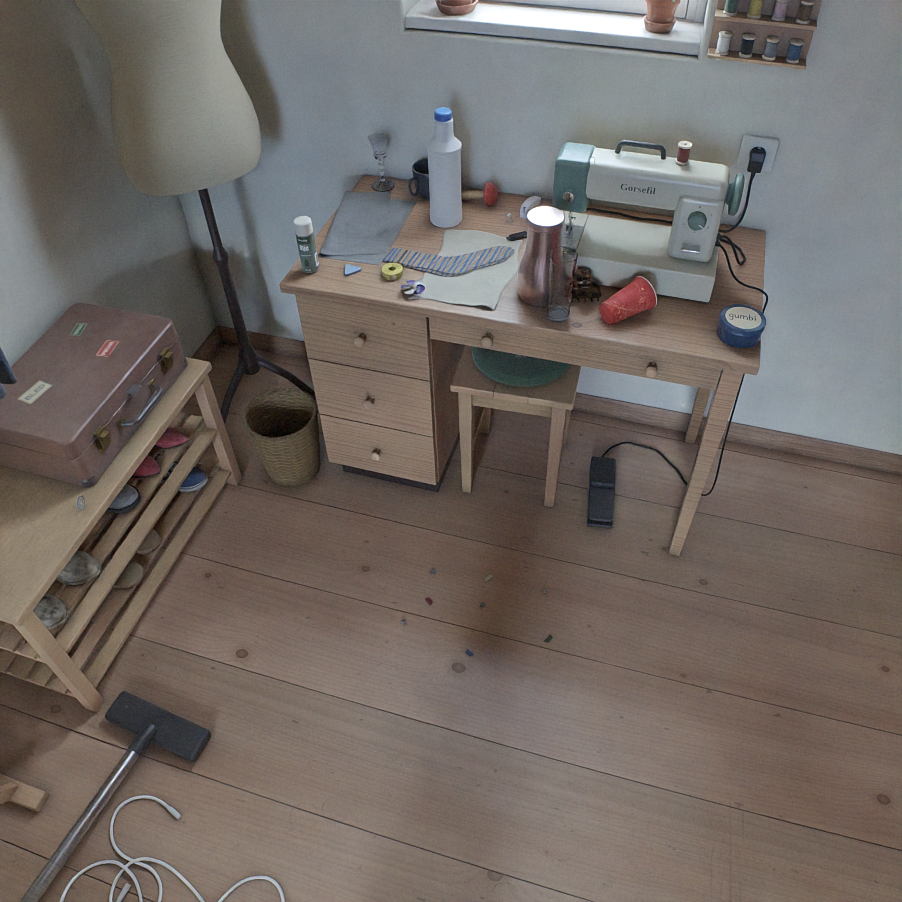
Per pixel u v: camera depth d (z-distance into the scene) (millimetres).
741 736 1841
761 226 1960
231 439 2544
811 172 1824
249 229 2466
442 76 1927
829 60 1639
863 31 1579
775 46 1618
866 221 1867
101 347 1907
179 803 1763
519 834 1705
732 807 1732
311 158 2211
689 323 1712
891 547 2195
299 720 1896
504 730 1869
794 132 1771
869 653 1975
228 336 2840
